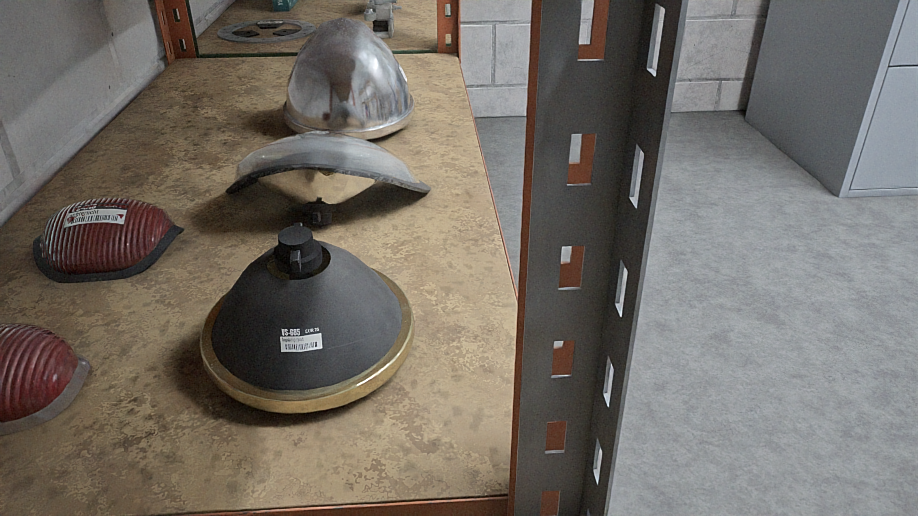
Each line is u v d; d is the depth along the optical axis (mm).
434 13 1541
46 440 455
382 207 737
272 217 719
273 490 419
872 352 1355
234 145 888
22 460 441
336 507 409
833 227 1784
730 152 2209
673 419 1203
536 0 267
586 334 324
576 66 259
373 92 862
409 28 1422
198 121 963
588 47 278
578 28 252
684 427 1186
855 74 1835
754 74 2478
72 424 467
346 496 414
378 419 469
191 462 438
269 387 461
